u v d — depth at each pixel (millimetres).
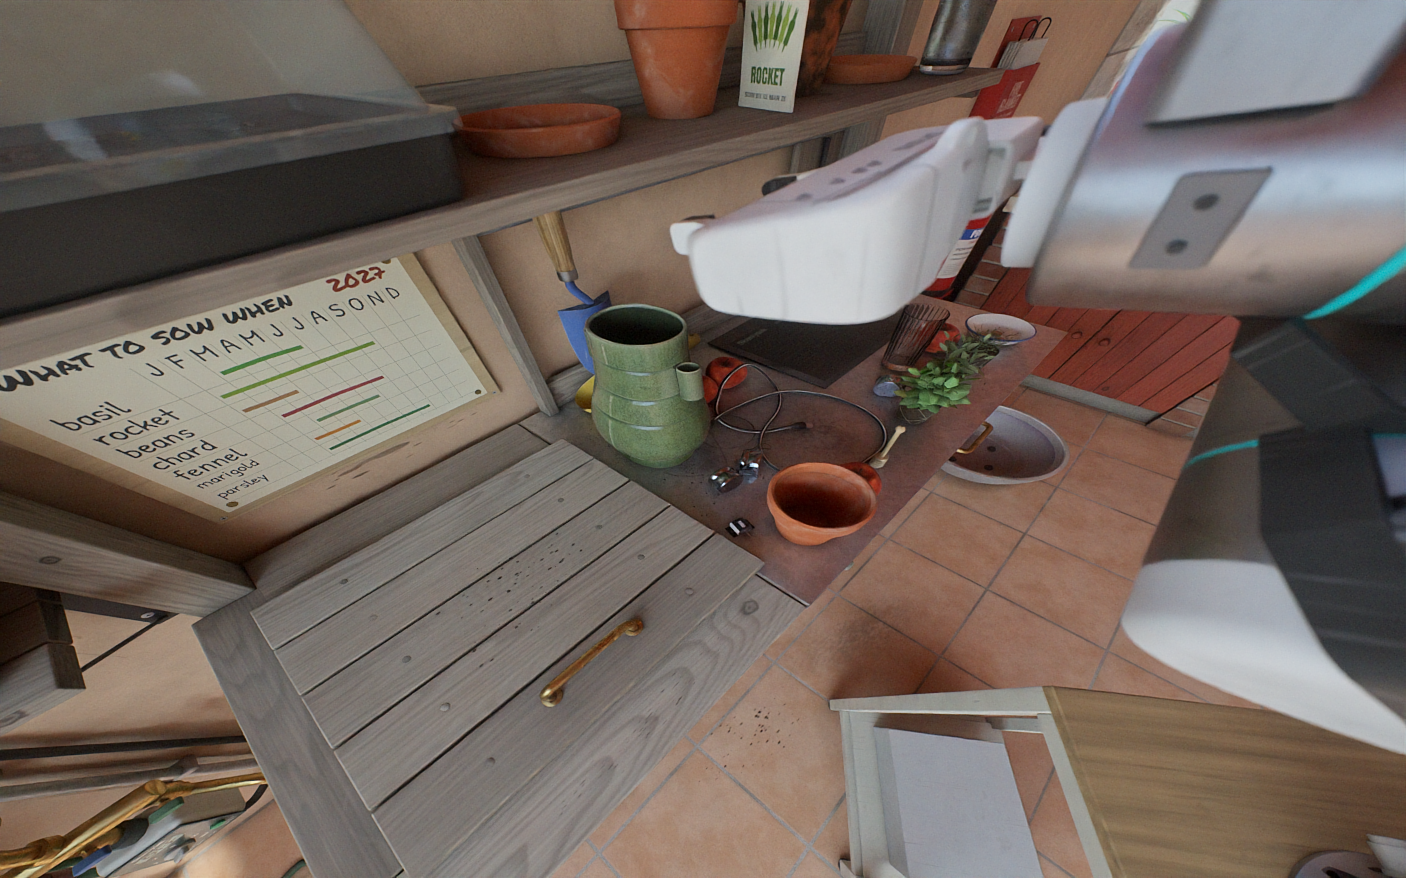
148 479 461
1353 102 98
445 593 524
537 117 423
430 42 397
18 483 403
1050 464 1594
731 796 1037
